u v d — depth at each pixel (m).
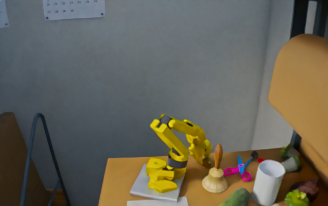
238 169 0.844
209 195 0.746
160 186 0.741
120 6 1.110
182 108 1.361
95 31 1.149
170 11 1.138
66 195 1.513
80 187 1.556
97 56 1.203
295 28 0.617
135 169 0.863
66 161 1.459
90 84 1.262
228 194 0.746
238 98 1.361
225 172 0.842
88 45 1.175
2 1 1.034
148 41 1.192
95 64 1.219
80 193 1.579
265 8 1.158
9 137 1.174
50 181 1.521
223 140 1.474
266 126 1.290
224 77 1.302
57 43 1.156
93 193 1.585
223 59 1.259
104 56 1.206
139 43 1.193
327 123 0.402
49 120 1.331
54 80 1.235
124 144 1.433
